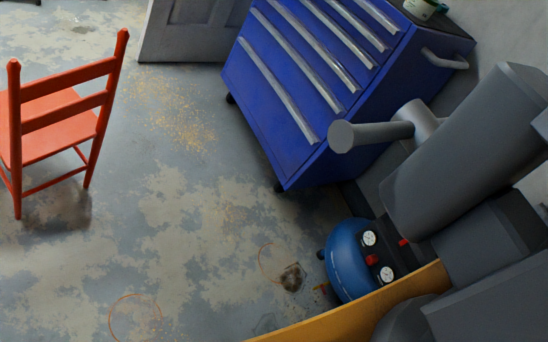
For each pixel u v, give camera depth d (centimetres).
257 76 124.0
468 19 60.3
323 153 89.9
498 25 50.5
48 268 100.9
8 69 65.6
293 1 99.7
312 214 112.4
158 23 159.8
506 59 49.0
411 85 68.9
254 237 107.2
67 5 218.6
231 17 160.4
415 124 13.2
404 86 69.0
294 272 96.0
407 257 63.1
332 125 13.7
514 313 5.3
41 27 197.9
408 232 11.5
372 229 75.0
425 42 57.1
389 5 61.7
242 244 105.5
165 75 171.0
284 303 88.7
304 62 96.5
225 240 107.0
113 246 106.6
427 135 12.4
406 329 10.9
